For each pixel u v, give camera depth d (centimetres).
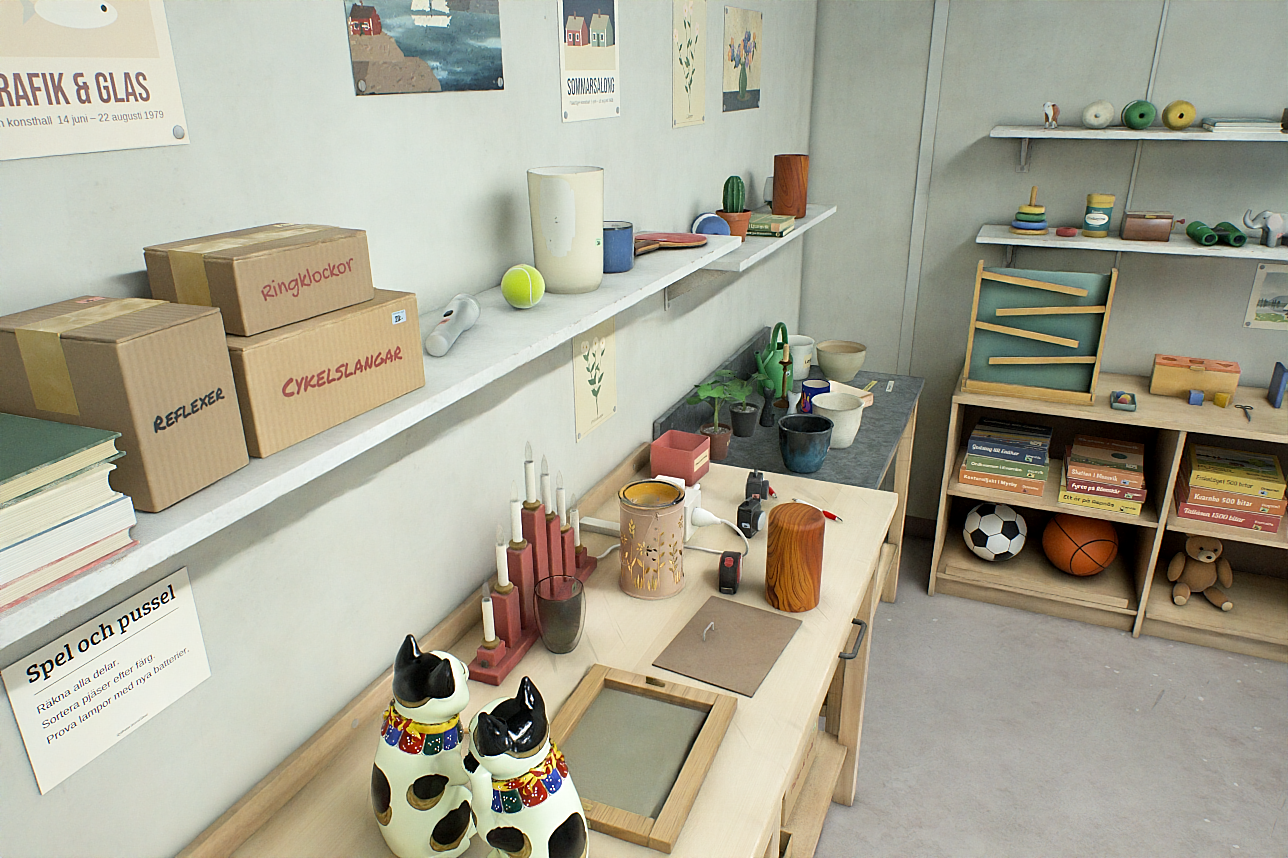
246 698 113.8
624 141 190.0
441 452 145.1
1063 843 222.1
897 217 328.1
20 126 79.0
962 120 308.2
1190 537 303.4
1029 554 334.1
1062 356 292.4
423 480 141.7
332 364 90.2
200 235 97.7
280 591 116.5
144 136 89.9
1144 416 276.4
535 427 172.5
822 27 316.2
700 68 222.8
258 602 113.3
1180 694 274.0
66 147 82.9
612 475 205.2
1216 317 297.6
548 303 140.4
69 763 92.1
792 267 335.6
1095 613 307.5
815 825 204.1
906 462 302.2
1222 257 291.0
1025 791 238.2
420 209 131.4
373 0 116.3
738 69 248.5
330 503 122.8
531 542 152.8
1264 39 267.5
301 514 118.0
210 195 98.1
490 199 147.5
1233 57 272.0
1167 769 244.9
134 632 97.0
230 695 111.2
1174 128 269.5
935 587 328.6
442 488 146.8
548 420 176.9
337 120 113.8
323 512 121.8
